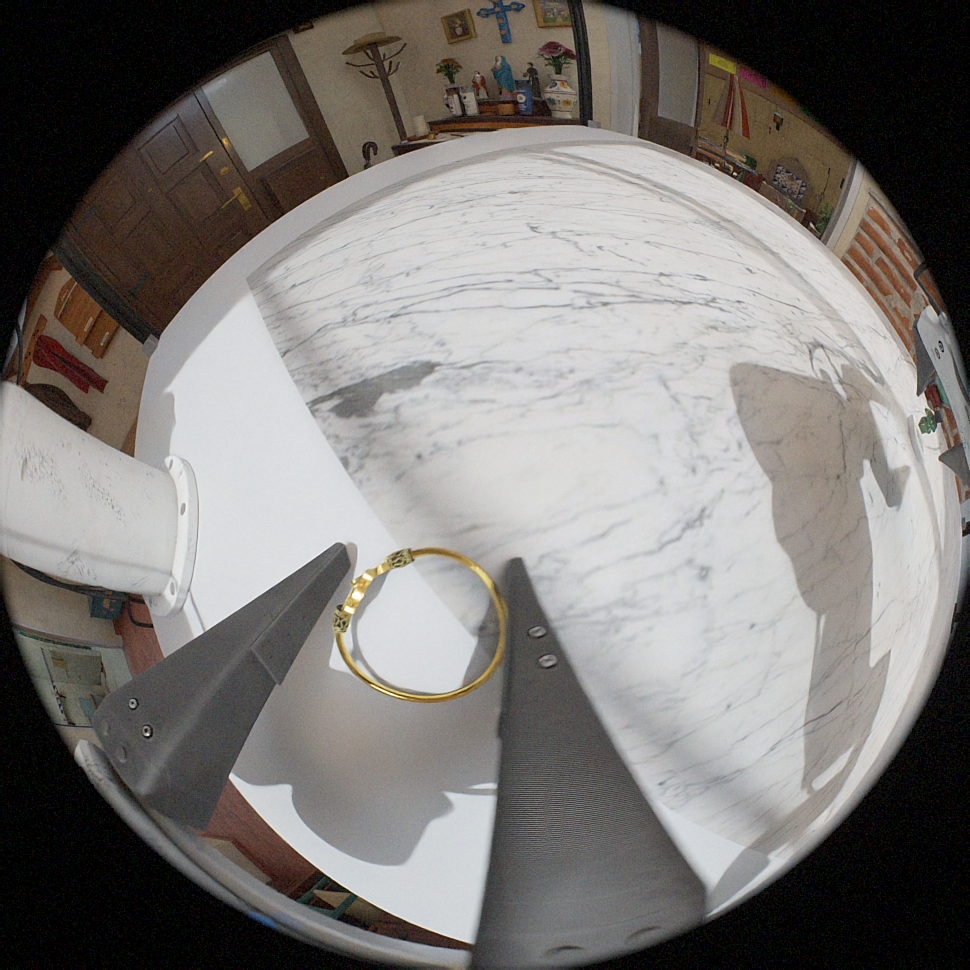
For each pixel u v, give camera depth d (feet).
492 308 0.487
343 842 0.224
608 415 0.401
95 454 0.213
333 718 0.323
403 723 0.315
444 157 0.951
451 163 0.873
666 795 0.216
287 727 0.318
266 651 0.190
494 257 0.539
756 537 0.319
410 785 0.280
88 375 1.732
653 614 0.318
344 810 0.259
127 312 0.591
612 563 0.345
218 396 0.555
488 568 0.364
